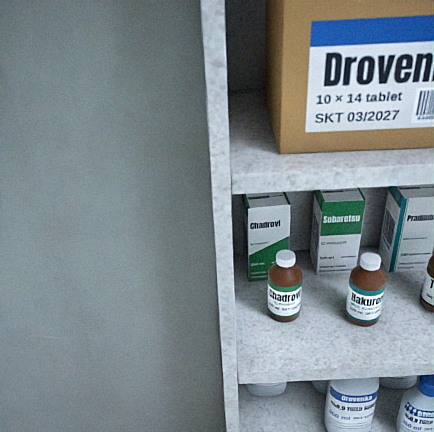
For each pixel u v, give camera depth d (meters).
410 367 0.616
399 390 0.912
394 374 0.623
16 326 0.942
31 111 0.711
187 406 1.085
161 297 0.910
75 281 0.885
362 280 0.633
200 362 1.008
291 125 0.476
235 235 0.808
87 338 0.964
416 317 0.681
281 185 0.470
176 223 0.821
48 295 0.901
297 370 0.615
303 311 0.702
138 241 0.840
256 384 0.896
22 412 1.084
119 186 0.781
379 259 0.628
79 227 0.822
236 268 0.793
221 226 0.490
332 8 0.418
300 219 0.794
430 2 0.415
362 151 0.491
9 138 0.733
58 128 0.726
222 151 0.445
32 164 0.757
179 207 0.805
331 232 0.724
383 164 0.465
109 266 0.868
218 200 0.473
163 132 0.733
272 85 0.532
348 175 0.466
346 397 0.773
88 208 0.802
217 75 0.408
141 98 0.704
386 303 0.707
